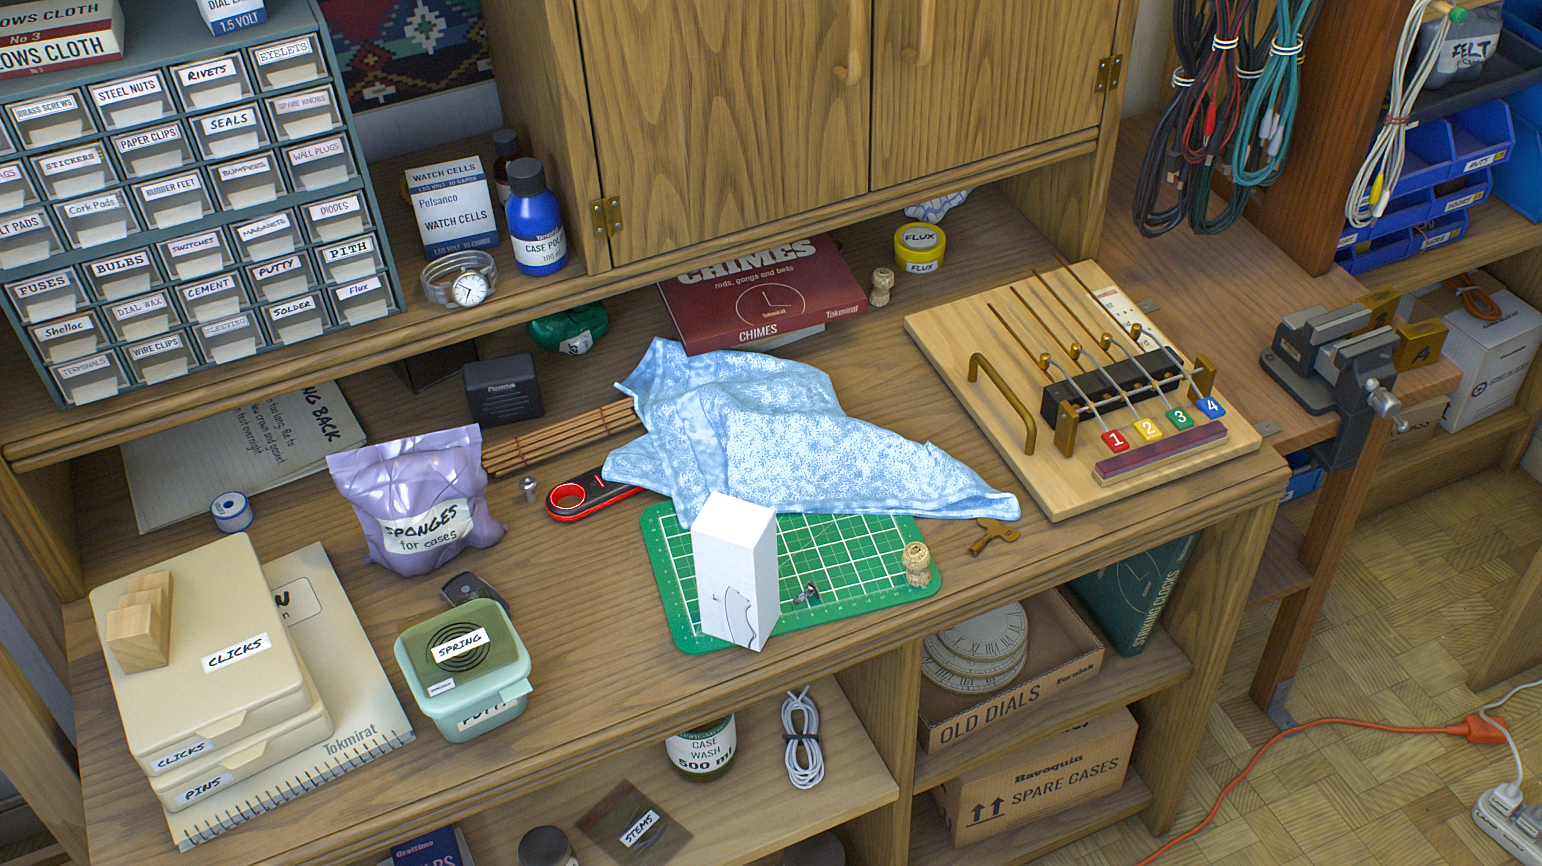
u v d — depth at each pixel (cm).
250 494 133.5
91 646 121.8
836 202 132.5
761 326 139.1
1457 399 208.0
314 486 134.3
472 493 122.2
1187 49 132.0
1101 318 144.7
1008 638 156.9
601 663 118.9
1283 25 130.7
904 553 121.1
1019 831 173.1
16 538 127.6
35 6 101.4
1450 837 178.9
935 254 152.3
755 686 118.4
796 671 119.4
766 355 141.8
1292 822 181.1
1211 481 131.2
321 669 117.6
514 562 126.9
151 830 109.1
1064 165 148.8
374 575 126.4
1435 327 141.3
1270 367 143.1
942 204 160.6
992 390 137.8
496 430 138.9
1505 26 176.6
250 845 108.0
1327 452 144.5
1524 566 209.0
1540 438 218.0
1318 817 181.4
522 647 112.0
